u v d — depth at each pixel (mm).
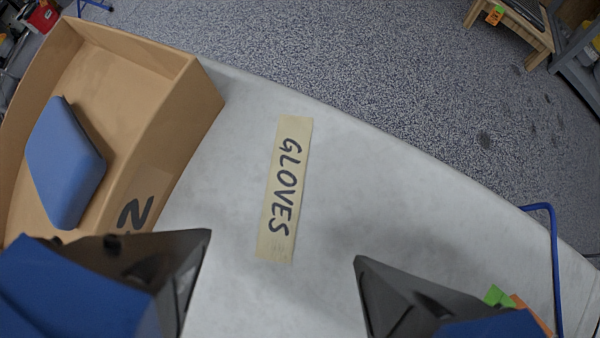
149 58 169
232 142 186
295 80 1018
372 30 1066
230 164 183
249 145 185
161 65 171
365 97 992
